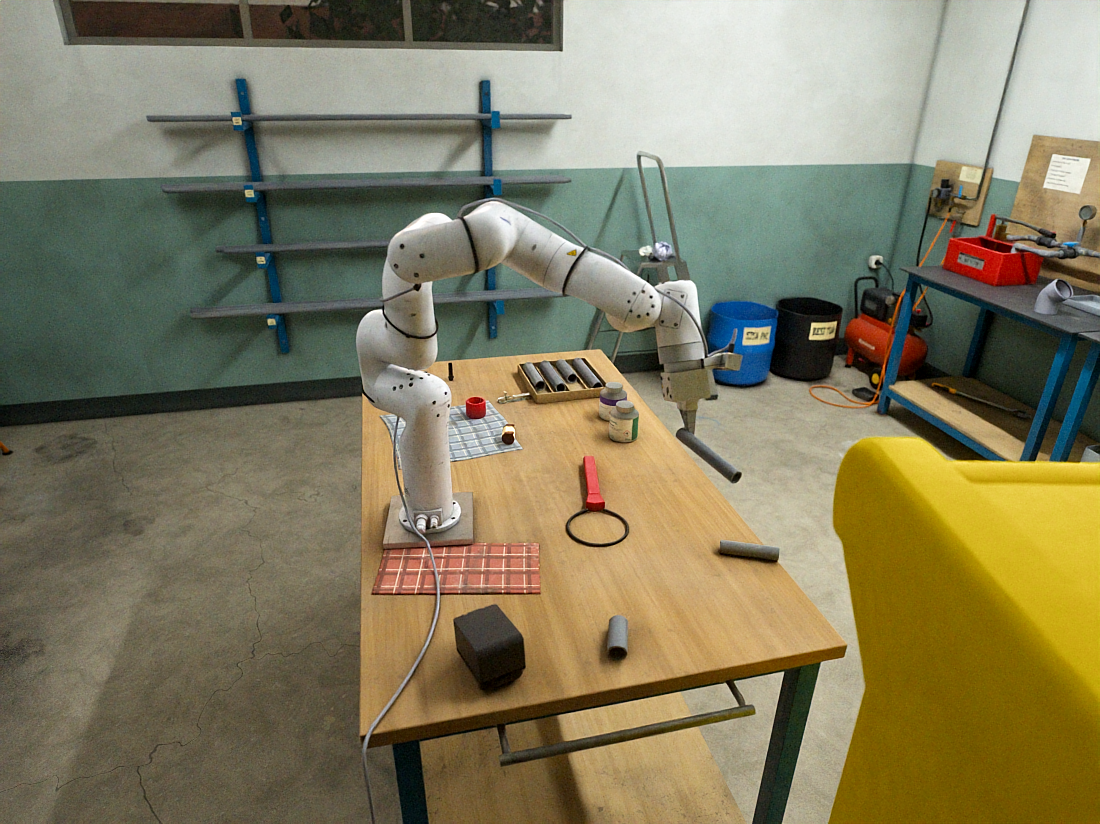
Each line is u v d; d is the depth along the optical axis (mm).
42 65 2992
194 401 3769
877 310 4136
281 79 3226
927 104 4005
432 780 1627
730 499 3051
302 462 3297
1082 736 441
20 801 1754
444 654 1123
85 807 1743
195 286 3522
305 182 3348
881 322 4131
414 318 1206
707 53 3622
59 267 3340
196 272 3495
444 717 1013
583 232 3876
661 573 1311
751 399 3990
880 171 4142
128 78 3086
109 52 3029
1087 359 2535
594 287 1082
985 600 550
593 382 2029
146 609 2389
